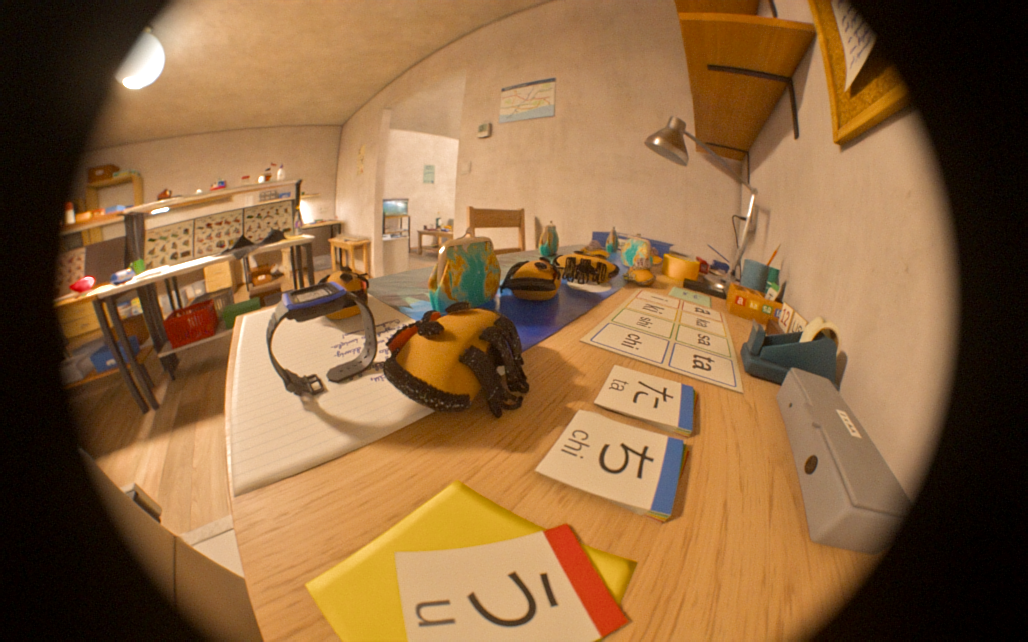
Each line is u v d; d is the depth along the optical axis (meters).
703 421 0.133
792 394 0.107
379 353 0.204
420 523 0.076
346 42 1.166
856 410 0.072
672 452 0.108
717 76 0.293
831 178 0.136
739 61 0.209
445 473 0.107
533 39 1.152
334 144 3.360
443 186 5.600
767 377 0.158
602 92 1.065
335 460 0.098
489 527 0.080
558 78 1.179
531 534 0.076
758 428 0.111
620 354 0.224
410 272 0.459
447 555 0.063
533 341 0.243
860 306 0.095
